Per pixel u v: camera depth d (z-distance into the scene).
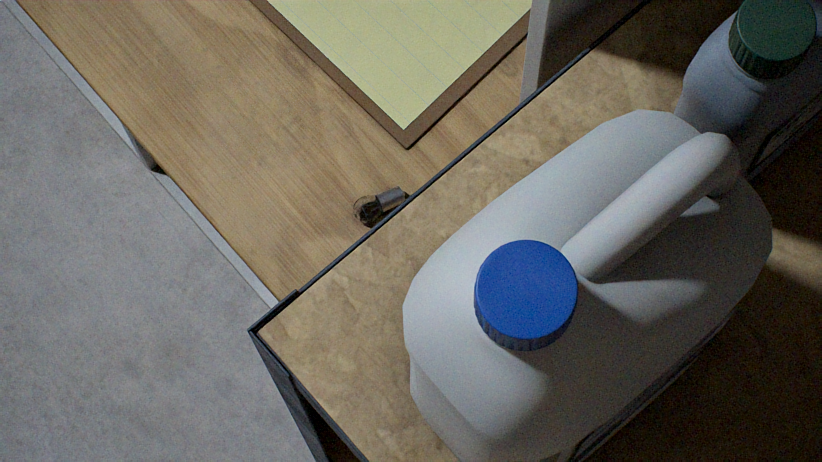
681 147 0.864
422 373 0.914
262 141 1.593
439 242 1.104
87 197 2.054
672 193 0.850
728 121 0.958
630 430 1.074
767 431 1.072
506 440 0.860
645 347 0.856
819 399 1.076
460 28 1.609
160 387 2.000
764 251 0.913
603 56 1.130
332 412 1.081
